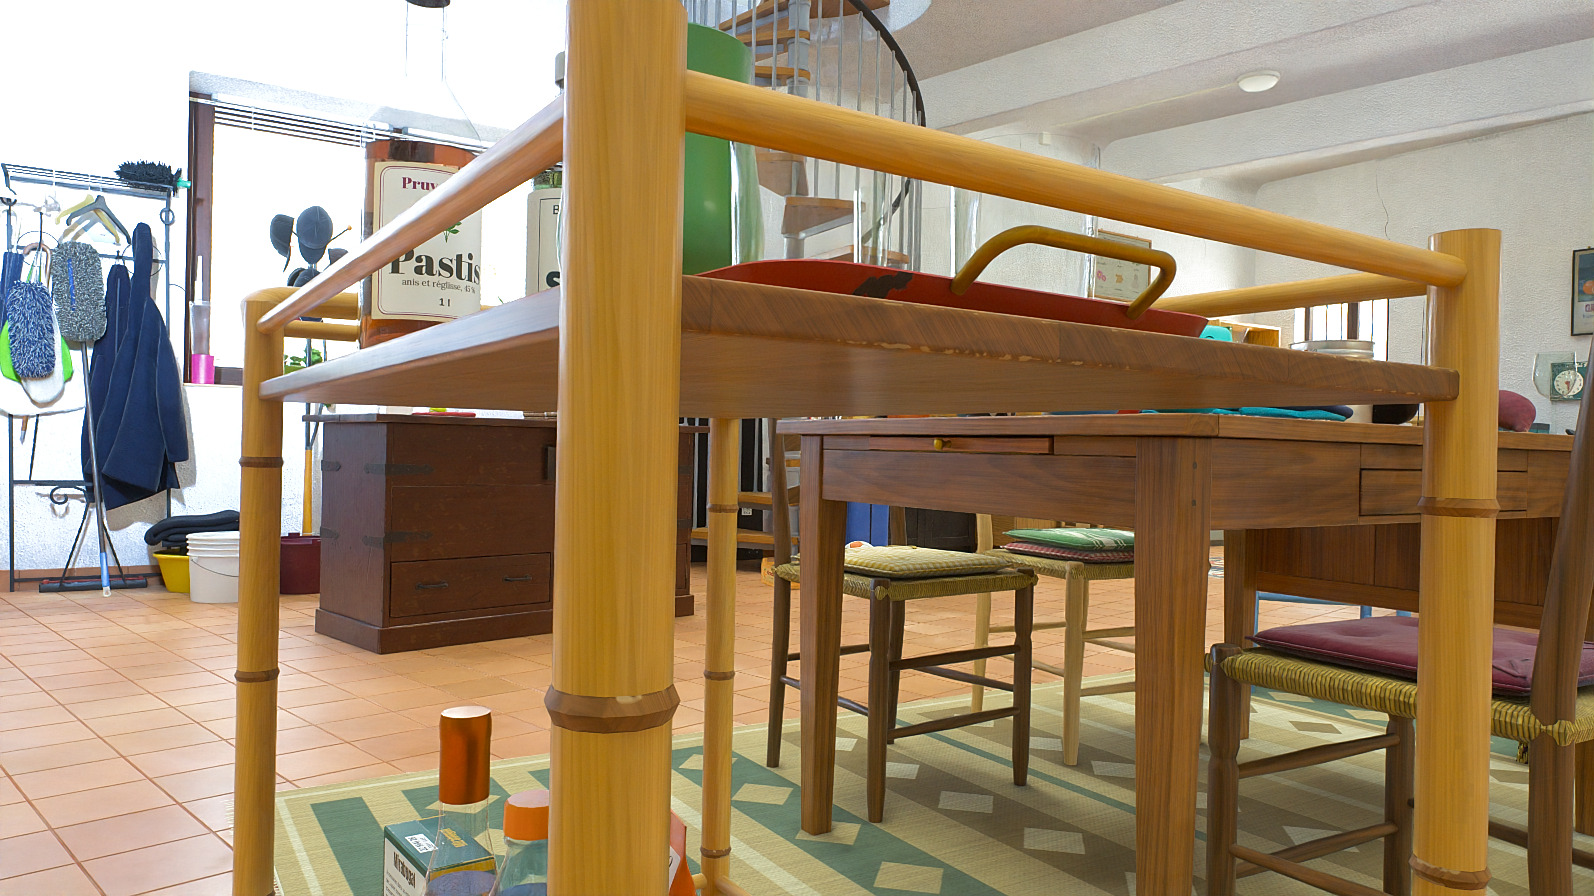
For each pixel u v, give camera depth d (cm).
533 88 582.0
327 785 210.3
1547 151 760.5
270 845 79.3
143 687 289.5
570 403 23.3
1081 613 234.9
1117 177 32.9
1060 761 237.8
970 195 761.7
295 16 515.6
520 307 28.7
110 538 476.9
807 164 683.1
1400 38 616.0
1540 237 763.3
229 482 502.9
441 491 355.0
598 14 23.0
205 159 527.7
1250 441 132.9
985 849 184.1
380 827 188.2
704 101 24.7
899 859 178.8
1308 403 50.1
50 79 462.2
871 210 712.4
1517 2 564.5
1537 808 105.3
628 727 23.1
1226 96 721.5
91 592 459.1
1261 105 738.3
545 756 232.9
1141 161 811.4
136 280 464.3
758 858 177.8
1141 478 128.8
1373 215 864.4
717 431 100.2
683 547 430.3
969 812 202.8
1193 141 781.5
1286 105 733.1
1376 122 691.3
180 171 480.8
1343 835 148.1
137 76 480.0
